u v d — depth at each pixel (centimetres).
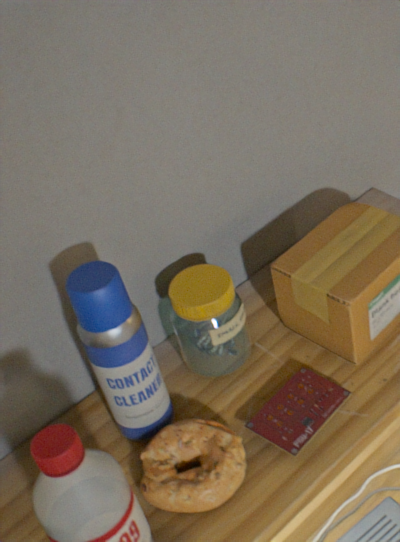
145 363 69.8
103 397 79.7
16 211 65.9
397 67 96.0
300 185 91.6
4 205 64.9
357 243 80.8
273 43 79.5
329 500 123.0
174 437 71.8
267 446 73.9
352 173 98.0
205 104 76.2
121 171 72.2
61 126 65.8
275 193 88.9
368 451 127.4
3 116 61.8
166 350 83.8
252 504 69.5
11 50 60.1
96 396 79.9
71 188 69.0
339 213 84.7
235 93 78.5
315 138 90.2
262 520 68.3
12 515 70.5
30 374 73.9
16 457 75.1
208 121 77.4
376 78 93.9
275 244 92.6
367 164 99.5
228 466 69.2
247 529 67.8
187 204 79.8
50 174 66.9
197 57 73.3
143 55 68.9
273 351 82.5
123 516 59.1
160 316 83.4
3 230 65.8
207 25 72.6
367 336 79.6
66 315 74.2
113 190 72.4
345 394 76.0
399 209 98.3
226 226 85.3
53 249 70.2
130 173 73.0
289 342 83.3
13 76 61.1
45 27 61.3
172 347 84.0
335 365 80.5
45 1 60.5
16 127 62.9
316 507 120.8
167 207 78.0
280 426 73.9
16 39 60.0
